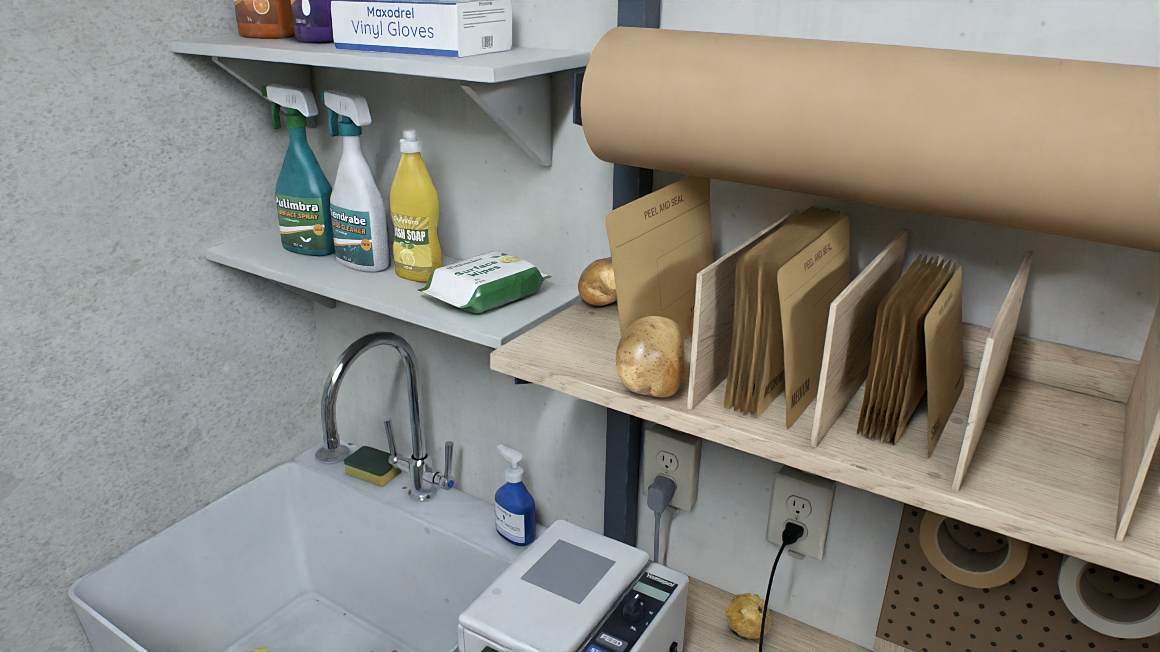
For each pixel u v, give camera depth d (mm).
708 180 1026
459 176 1313
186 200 1354
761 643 1145
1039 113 663
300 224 1354
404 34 1057
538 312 1168
